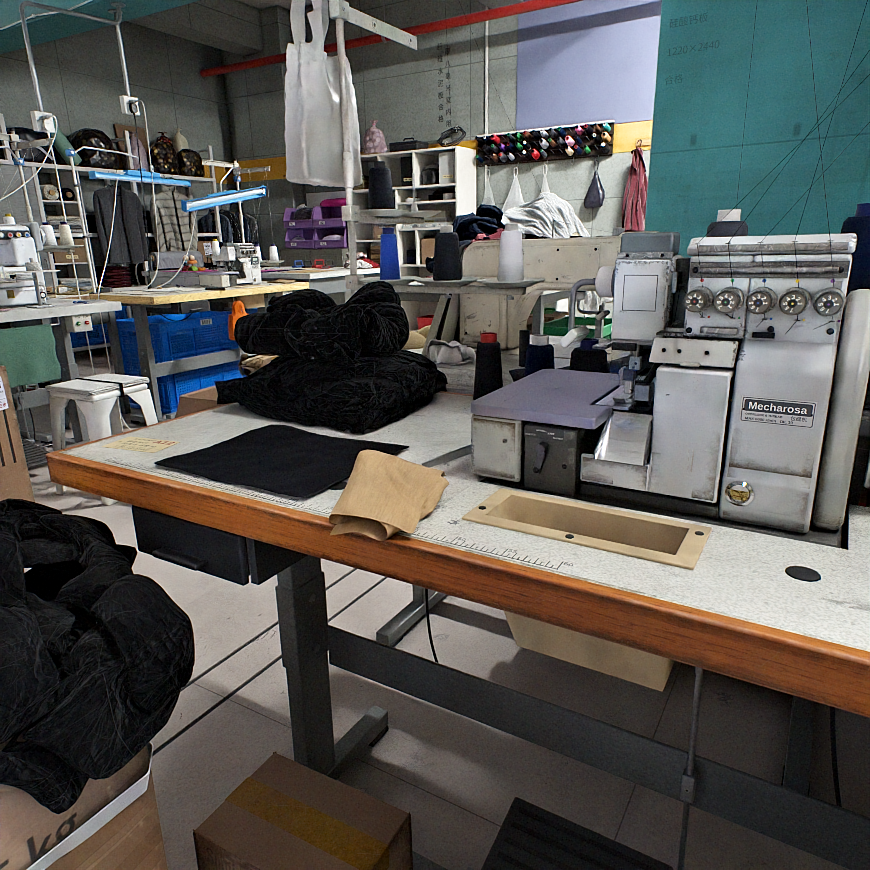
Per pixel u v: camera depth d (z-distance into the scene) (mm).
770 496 598
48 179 6137
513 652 1699
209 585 2066
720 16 2095
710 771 883
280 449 859
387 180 1529
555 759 1352
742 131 2141
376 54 6584
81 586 726
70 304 3064
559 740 998
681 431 621
